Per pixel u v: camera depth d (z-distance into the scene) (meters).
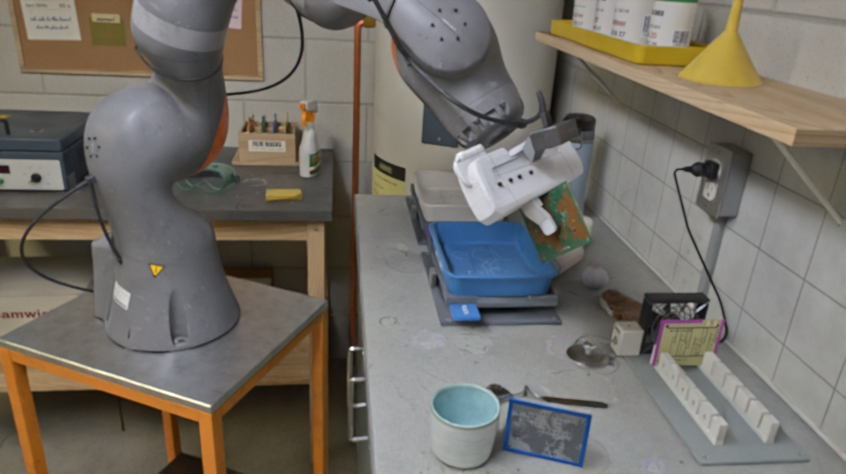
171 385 1.055
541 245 0.844
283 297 1.346
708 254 1.136
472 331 1.087
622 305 1.171
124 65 2.031
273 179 1.885
